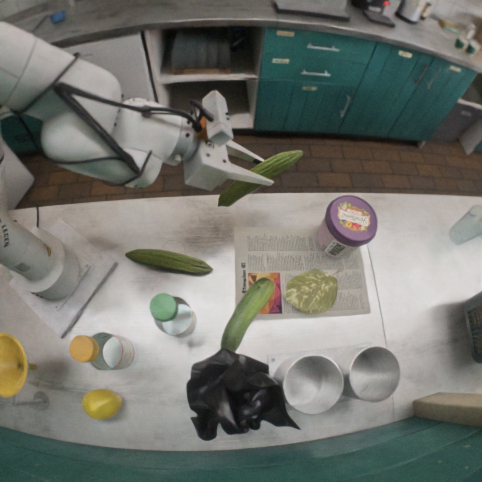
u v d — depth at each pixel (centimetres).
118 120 33.6
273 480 31.3
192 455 43.6
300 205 68.6
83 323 55.1
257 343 55.8
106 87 27.3
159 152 36.8
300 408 46.2
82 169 29.5
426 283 62.3
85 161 28.0
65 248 53.3
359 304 59.7
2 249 36.1
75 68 23.6
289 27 114.1
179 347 54.7
